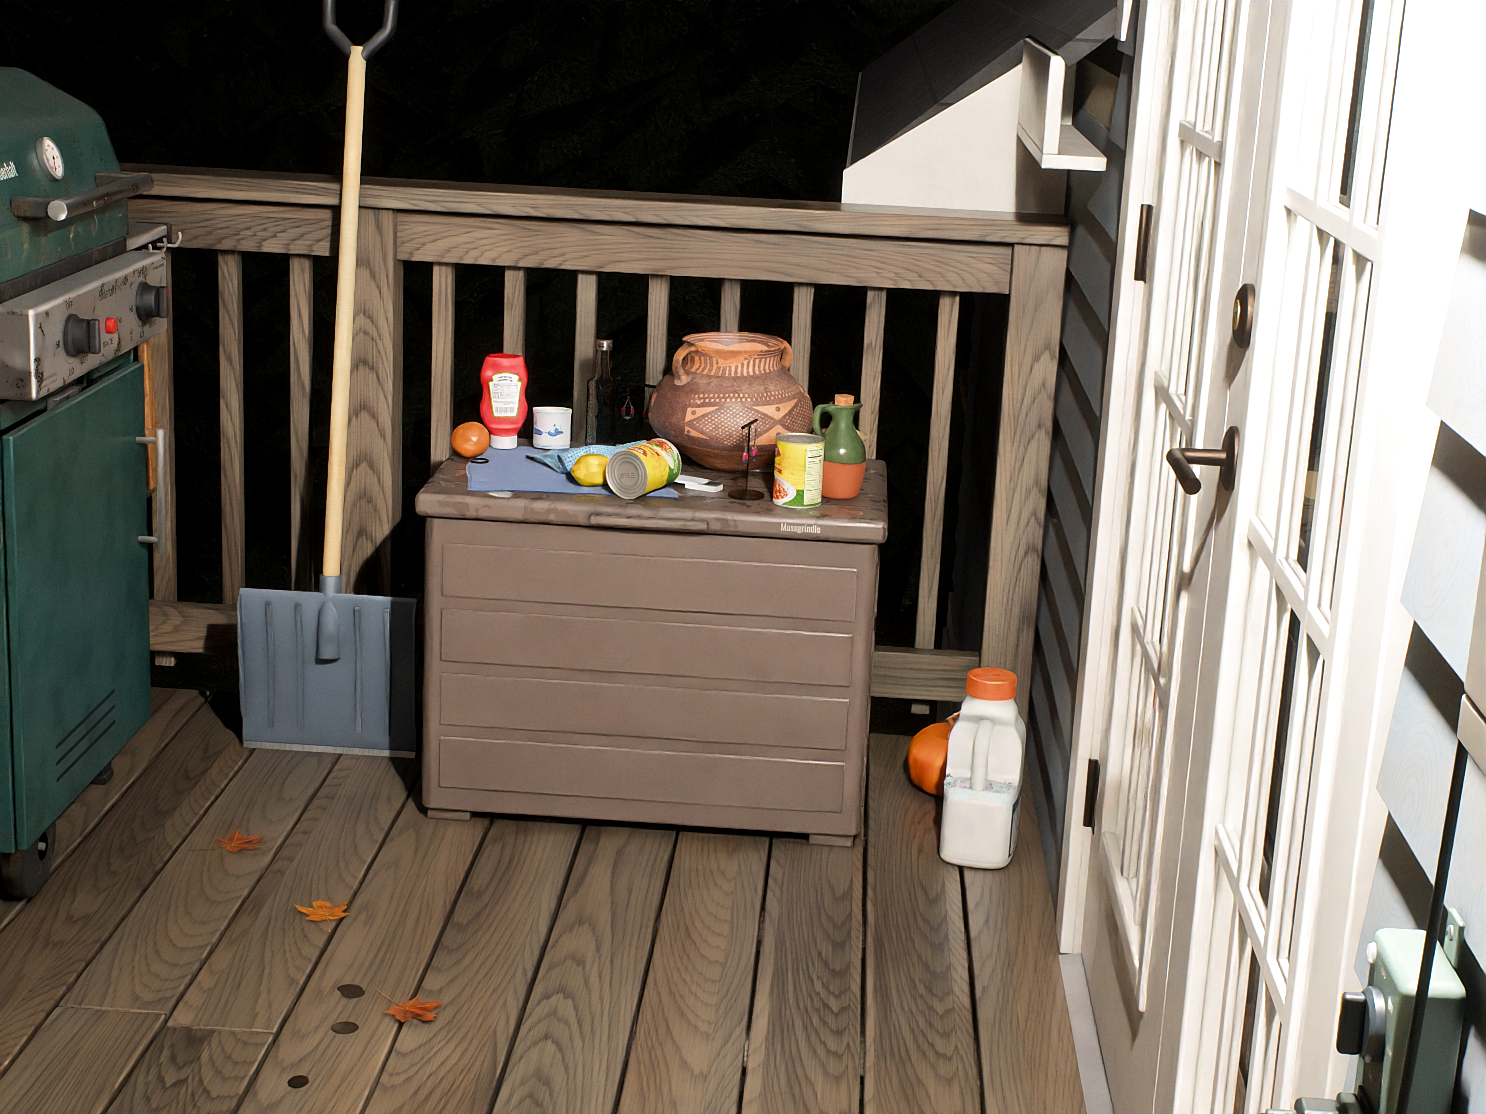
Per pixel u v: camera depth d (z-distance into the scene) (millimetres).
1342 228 1814
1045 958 3256
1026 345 3858
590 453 3618
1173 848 2457
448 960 3157
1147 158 2972
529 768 3602
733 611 3515
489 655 3557
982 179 3955
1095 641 3151
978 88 3919
